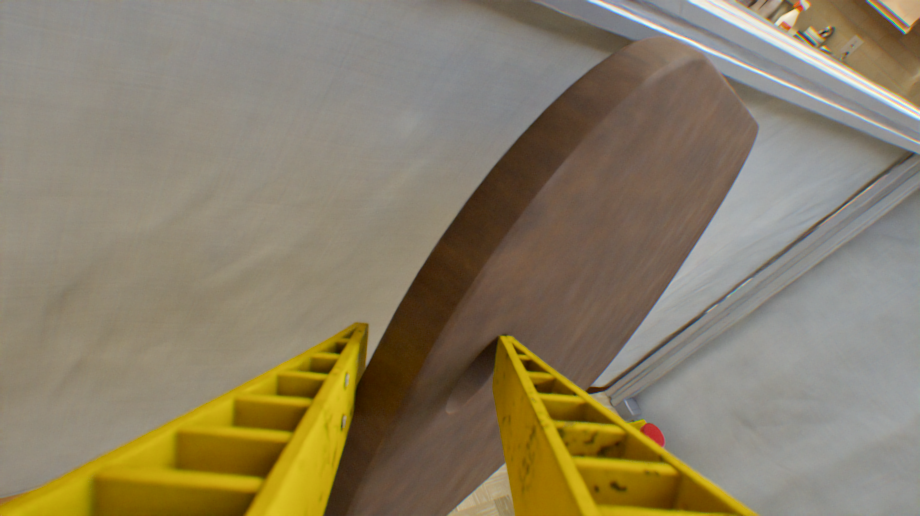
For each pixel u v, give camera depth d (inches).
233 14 10.48
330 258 17.16
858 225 30.60
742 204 26.33
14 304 13.86
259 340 18.98
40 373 16.41
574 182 5.97
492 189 5.57
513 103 15.40
